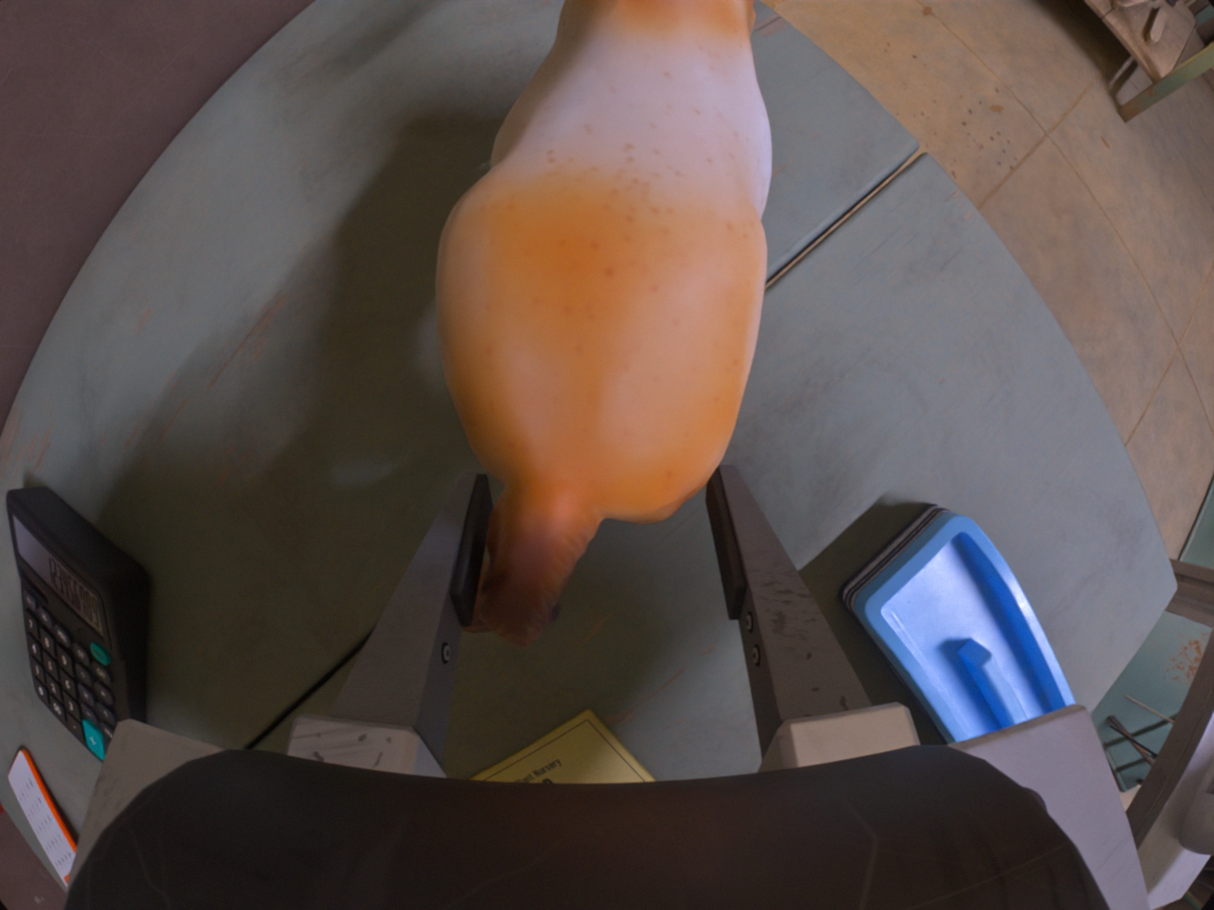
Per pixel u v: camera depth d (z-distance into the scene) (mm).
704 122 76
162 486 209
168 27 150
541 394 78
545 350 75
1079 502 189
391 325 202
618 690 201
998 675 159
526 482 85
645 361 75
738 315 77
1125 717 837
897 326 193
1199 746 272
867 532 195
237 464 206
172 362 208
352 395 203
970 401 192
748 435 196
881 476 194
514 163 75
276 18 198
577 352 75
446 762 205
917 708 195
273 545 206
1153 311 888
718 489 112
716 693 199
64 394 213
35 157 137
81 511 213
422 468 202
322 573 205
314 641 206
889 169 191
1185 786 273
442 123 199
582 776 200
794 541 196
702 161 74
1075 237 899
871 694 196
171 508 209
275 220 203
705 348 76
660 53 75
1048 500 190
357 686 75
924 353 192
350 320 202
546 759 200
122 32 130
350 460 204
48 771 226
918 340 192
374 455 203
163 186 207
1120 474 188
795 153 193
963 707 175
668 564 199
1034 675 173
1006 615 173
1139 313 891
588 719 199
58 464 214
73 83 128
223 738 211
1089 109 879
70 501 214
